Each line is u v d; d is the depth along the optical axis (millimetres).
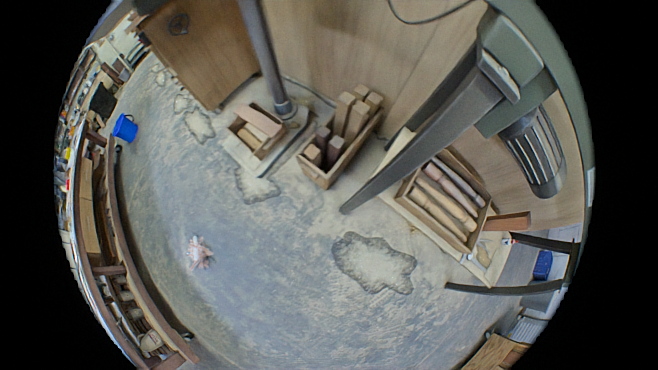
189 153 920
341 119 603
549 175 89
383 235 808
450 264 747
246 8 302
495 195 555
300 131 904
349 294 726
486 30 73
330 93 948
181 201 836
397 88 601
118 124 778
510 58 63
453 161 488
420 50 392
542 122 81
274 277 747
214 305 671
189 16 354
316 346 624
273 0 497
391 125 823
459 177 487
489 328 496
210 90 792
